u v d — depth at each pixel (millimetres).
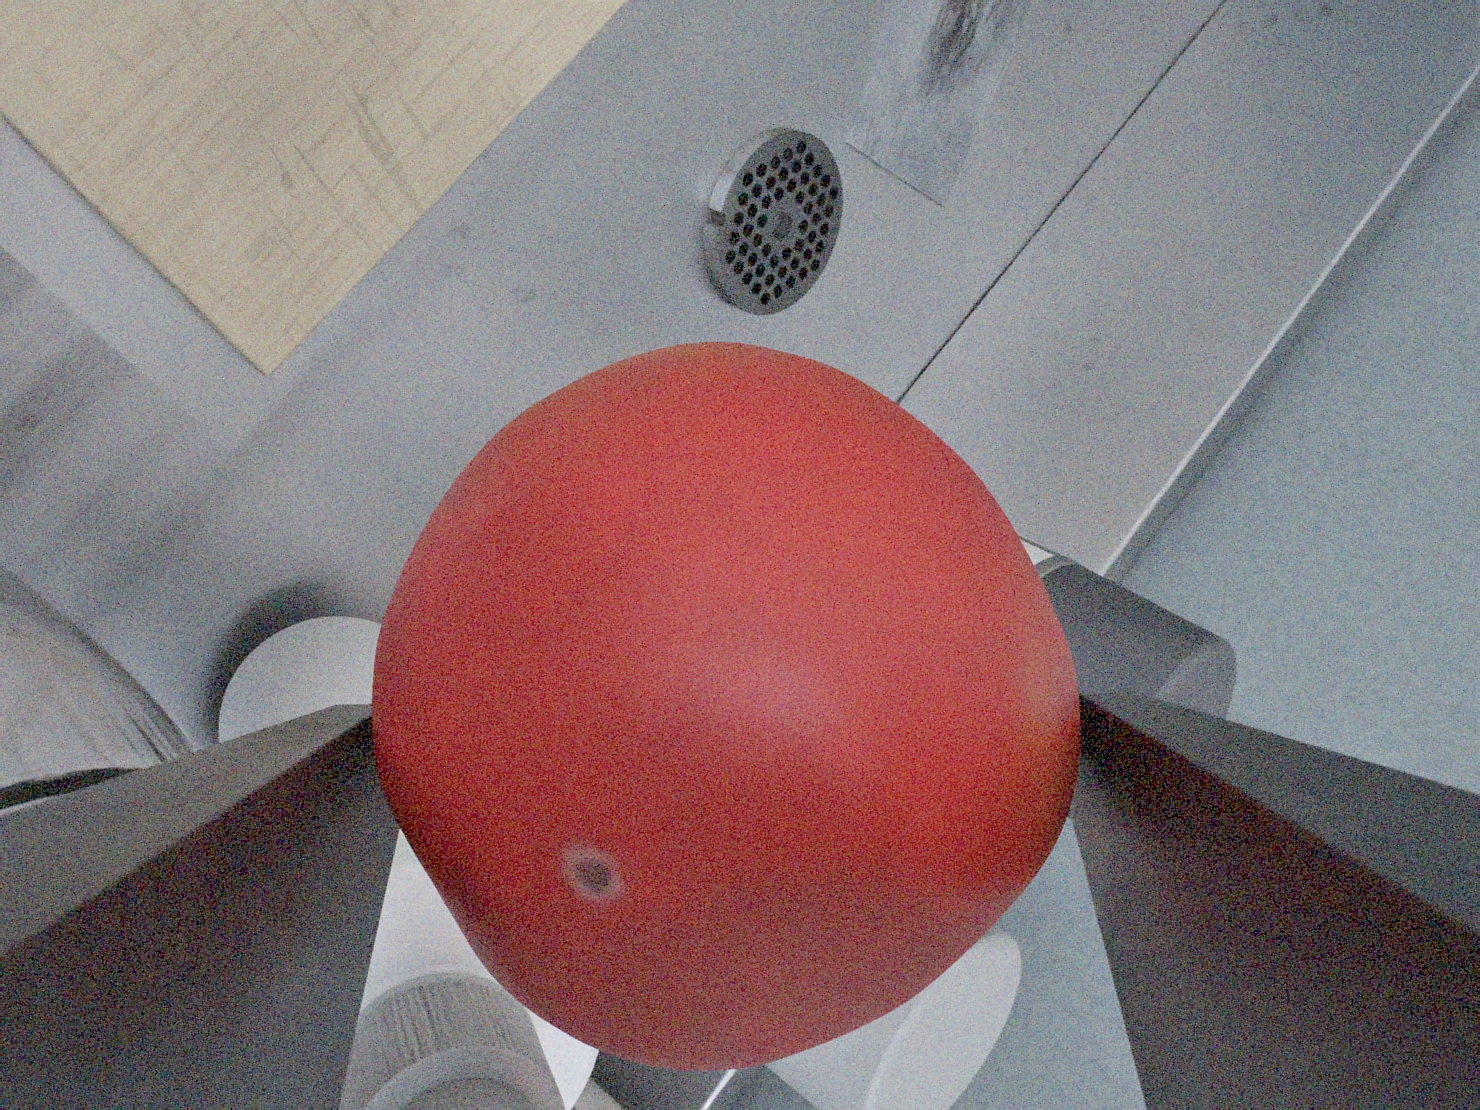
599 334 418
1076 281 545
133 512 333
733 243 436
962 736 93
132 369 318
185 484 340
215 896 80
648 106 395
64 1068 61
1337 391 492
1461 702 416
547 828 93
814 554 91
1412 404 477
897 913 95
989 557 100
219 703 375
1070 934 425
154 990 71
